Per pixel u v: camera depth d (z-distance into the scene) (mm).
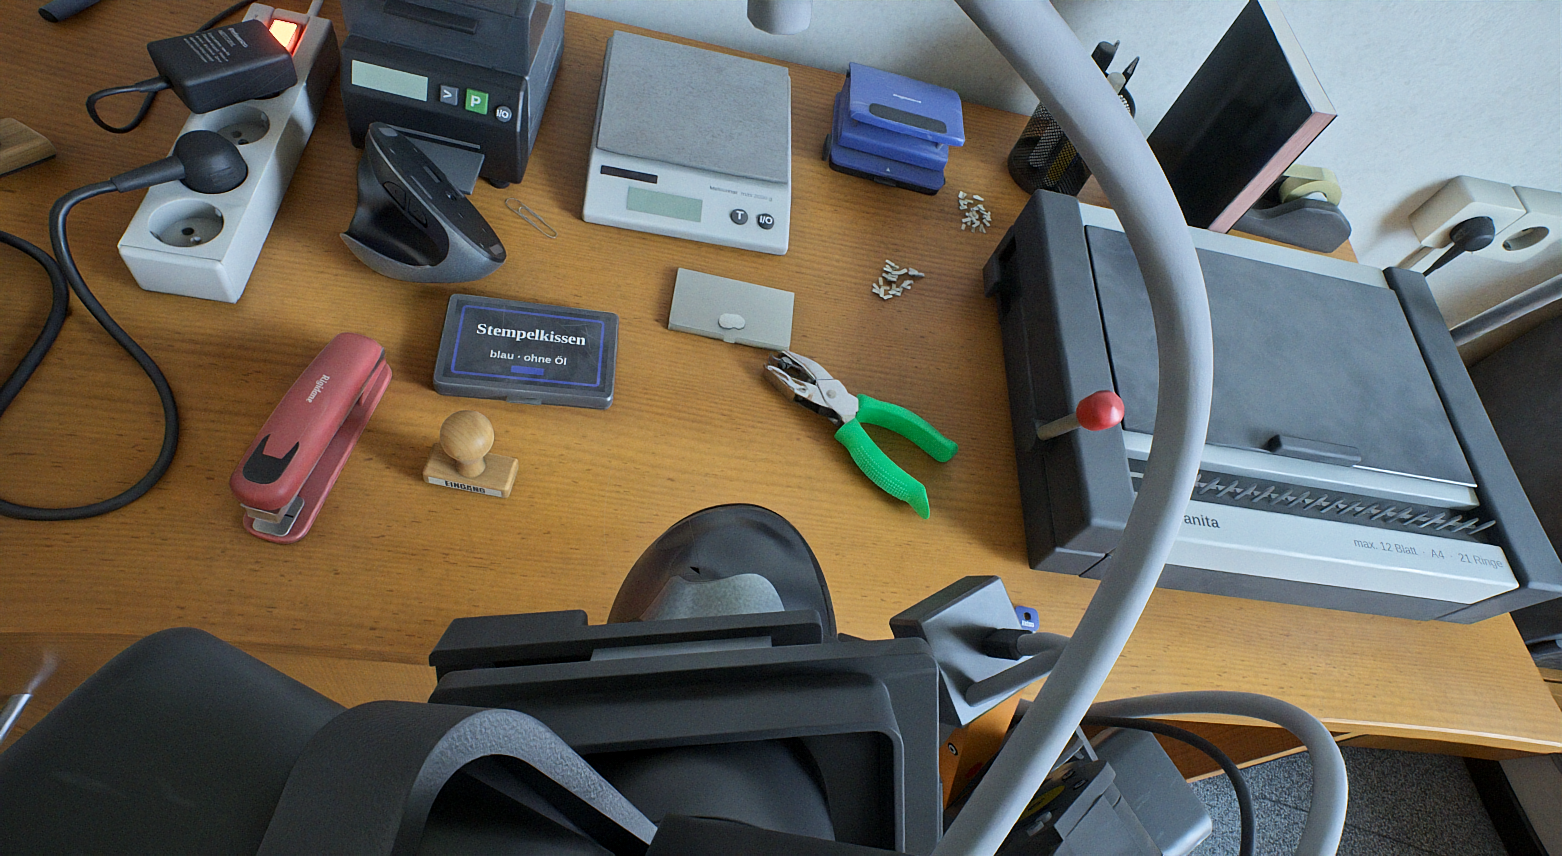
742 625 205
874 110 759
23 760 74
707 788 159
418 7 602
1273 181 726
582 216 695
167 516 516
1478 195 1001
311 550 526
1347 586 647
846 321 721
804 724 172
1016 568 643
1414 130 961
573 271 677
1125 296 687
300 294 609
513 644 200
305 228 637
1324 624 688
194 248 560
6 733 642
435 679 633
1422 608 681
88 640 491
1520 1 843
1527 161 1001
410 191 572
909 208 809
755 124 762
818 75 871
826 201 786
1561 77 913
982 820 136
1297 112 677
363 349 558
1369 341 734
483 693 183
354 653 513
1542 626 1149
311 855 71
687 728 172
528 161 721
